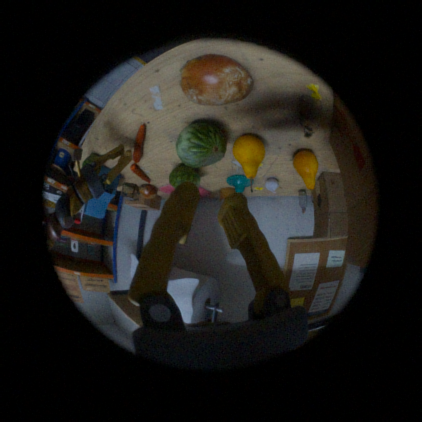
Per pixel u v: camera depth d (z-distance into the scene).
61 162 0.505
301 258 0.489
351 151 0.099
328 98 0.083
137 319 0.434
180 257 0.775
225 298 0.596
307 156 0.233
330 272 0.382
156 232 0.073
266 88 0.134
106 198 0.482
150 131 0.269
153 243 0.067
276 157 0.325
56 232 0.105
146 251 0.061
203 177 0.518
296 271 0.481
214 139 0.215
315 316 0.312
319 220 0.359
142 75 0.106
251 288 0.560
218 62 0.078
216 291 0.539
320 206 0.357
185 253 0.768
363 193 0.084
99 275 0.839
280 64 0.071
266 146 0.291
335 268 0.371
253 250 0.088
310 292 0.403
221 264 0.662
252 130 0.248
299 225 0.545
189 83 0.110
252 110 0.193
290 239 0.540
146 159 0.402
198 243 0.749
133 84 0.121
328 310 0.278
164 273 0.057
